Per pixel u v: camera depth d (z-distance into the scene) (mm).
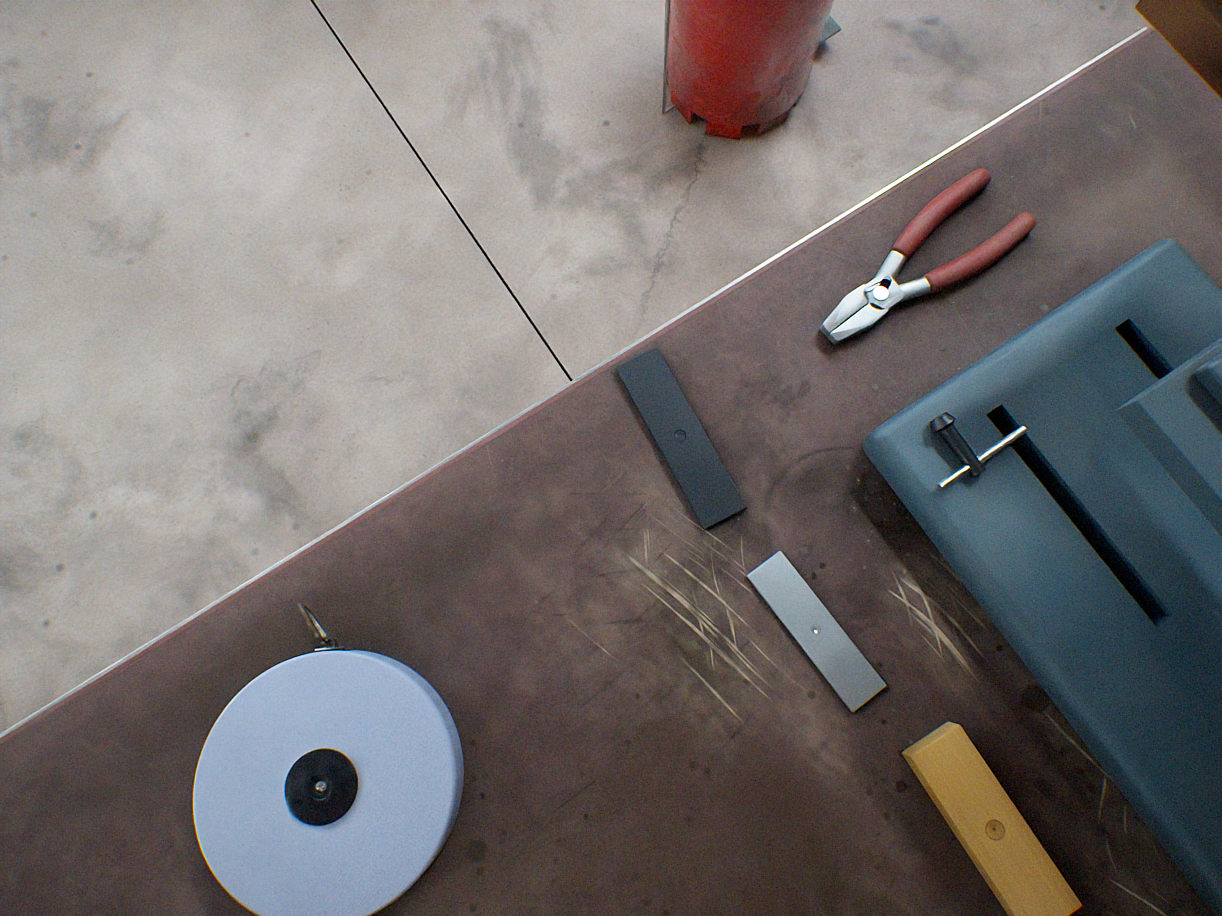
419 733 436
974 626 478
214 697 472
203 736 467
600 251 1550
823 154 1594
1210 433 309
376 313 1524
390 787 429
